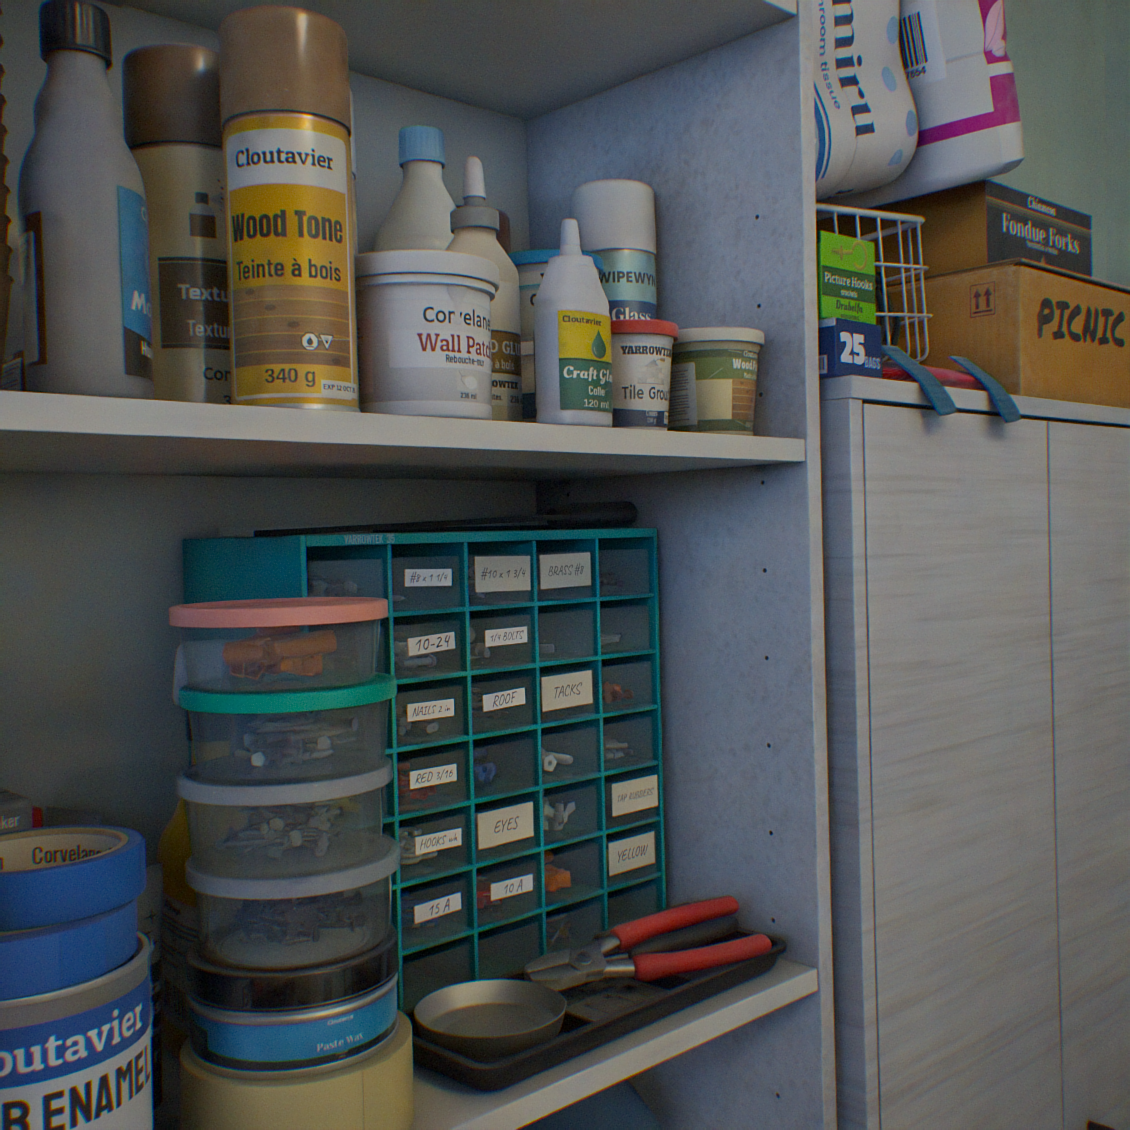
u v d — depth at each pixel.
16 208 0.787
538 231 1.076
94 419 0.532
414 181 0.872
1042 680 1.094
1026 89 1.735
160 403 0.552
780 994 0.861
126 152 0.596
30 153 0.582
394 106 0.986
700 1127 0.976
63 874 0.548
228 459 0.710
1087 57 1.866
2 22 0.782
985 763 1.025
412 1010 0.777
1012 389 1.098
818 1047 0.893
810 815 0.891
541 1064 0.722
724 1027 0.819
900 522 0.938
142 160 0.665
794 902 0.904
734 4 0.856
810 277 0.885
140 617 0.841
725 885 0.949
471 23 0.876
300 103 0.616
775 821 0.913
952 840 0.988
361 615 0.636
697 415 0.857
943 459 0.981
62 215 0.572
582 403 0.747
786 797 0.905
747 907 0.935
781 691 0.905
